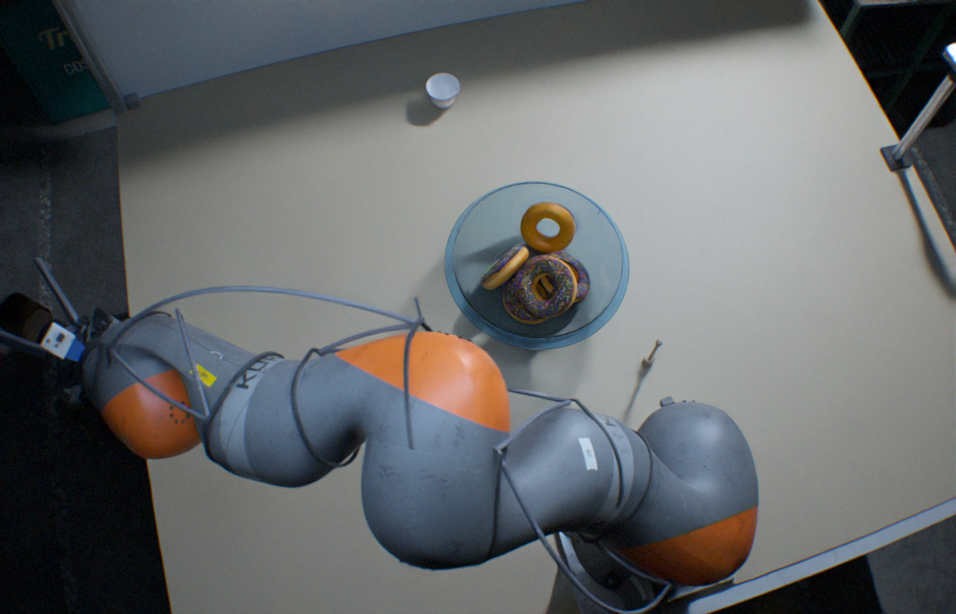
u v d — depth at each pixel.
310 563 1.370
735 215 1.636
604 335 1.534
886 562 2.243
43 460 2.339
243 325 1.535
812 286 1.578
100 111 2.831
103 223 2.654
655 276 1.582
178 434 0.915
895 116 2.871
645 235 1.615
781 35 1.830
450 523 0.740
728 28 1.832
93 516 2.279
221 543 1.379
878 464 1.439
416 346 0.780
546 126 1.712
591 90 1.750
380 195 1.644
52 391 1.099
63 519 2.274
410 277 1.576
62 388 1.110
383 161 1.675
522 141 1.696
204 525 1.390
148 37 1.584
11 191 2.706
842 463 1.440
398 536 0.741
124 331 0.859
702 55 1.796
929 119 1.543
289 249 1.597
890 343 1.532
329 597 1.348
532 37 1.806
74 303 2.541
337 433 0.812
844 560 1.374
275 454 0.816
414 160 1.676
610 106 1.734
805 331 1.541
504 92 1.744
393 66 1.770
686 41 1.811
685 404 1.062
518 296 1.507
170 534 1.382
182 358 0.874
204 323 1.536
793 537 1.389
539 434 0.869
